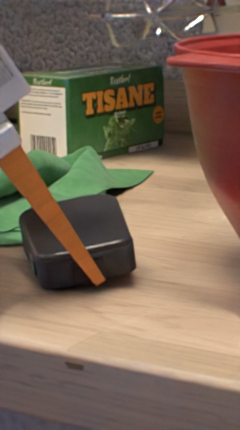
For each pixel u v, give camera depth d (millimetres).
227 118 592
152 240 736
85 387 532
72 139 992
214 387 494
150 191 888
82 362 530
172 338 547
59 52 1252
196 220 789
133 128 1057
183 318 577
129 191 890
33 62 1274
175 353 526
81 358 531
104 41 1218
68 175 887
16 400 557
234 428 492
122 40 1206
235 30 937
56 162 895
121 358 522
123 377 519
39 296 619
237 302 602
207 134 614
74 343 543
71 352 534
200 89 608
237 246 717
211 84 595
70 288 633
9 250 717
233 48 714
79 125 997
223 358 519
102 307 598
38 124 1009
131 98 1049
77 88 989
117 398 523
